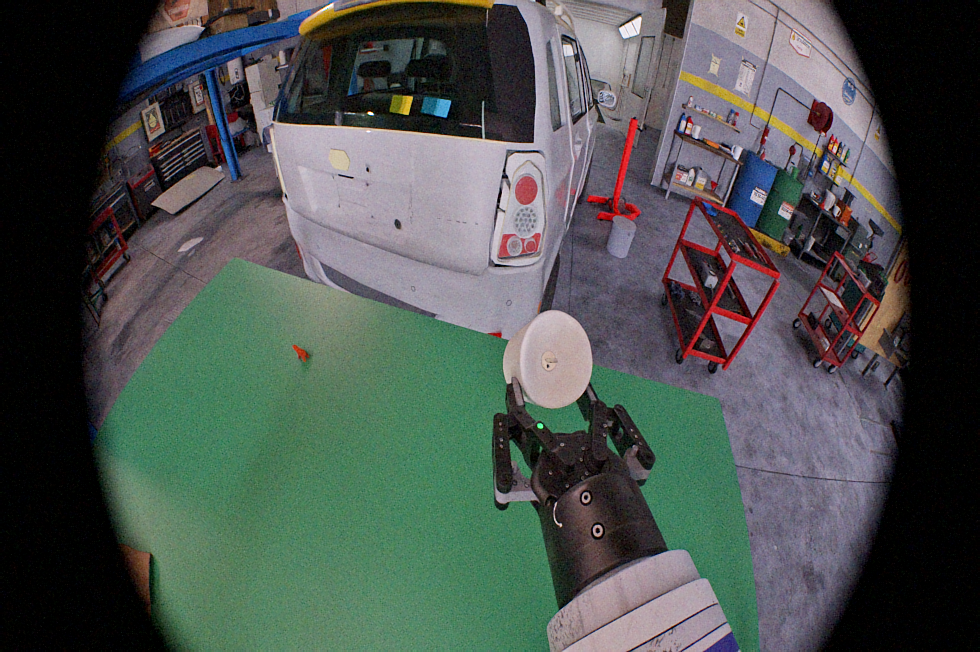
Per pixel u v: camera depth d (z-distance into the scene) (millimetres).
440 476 510
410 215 972
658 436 581
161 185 3515
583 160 1824
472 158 818
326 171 1024
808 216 3510
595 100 2345
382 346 697
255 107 4784
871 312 1495
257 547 373
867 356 2100
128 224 2809
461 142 803
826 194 3051
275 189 3550
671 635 79
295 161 1093
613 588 103
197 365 586
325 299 792
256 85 4469
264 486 444
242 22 1716
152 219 3228
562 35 1079
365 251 1160
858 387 1765
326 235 1238
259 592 328
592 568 122
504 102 765
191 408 505
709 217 1621
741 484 1320
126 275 2170
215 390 552
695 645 73
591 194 3776
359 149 908
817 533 1023
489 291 1040
